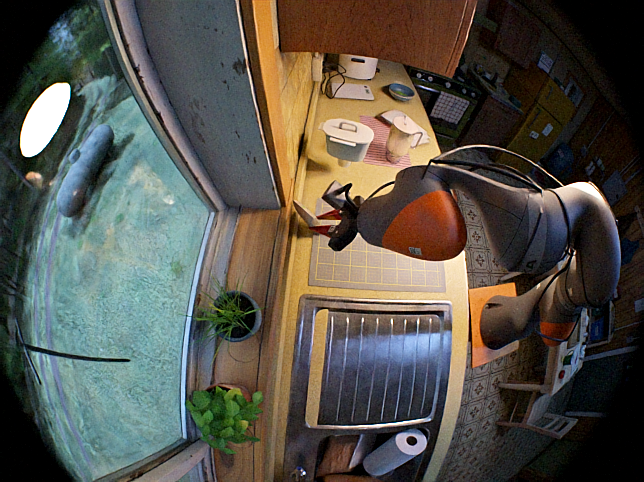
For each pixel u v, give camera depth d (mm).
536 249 200
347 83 1065
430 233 293
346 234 479
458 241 286
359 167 835
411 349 592
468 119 1800
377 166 839
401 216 326
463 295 647
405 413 511
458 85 1358
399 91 1048
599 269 101
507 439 867
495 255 276
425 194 305
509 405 1072
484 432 1004
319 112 969
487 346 659
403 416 507
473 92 1359
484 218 284
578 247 169
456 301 640
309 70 725
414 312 631
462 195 1895
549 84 701
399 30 233
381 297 652
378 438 607
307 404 530
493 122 1639
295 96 529
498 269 1606
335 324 626
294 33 267
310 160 845
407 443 485
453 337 595
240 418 241
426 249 304
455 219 286
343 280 669
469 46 1261
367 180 811
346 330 617
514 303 568
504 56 1111
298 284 667
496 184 255
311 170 826
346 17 228
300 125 696
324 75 1124
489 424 1033
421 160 862
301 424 502
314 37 274
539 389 662
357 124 639
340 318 633
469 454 919
